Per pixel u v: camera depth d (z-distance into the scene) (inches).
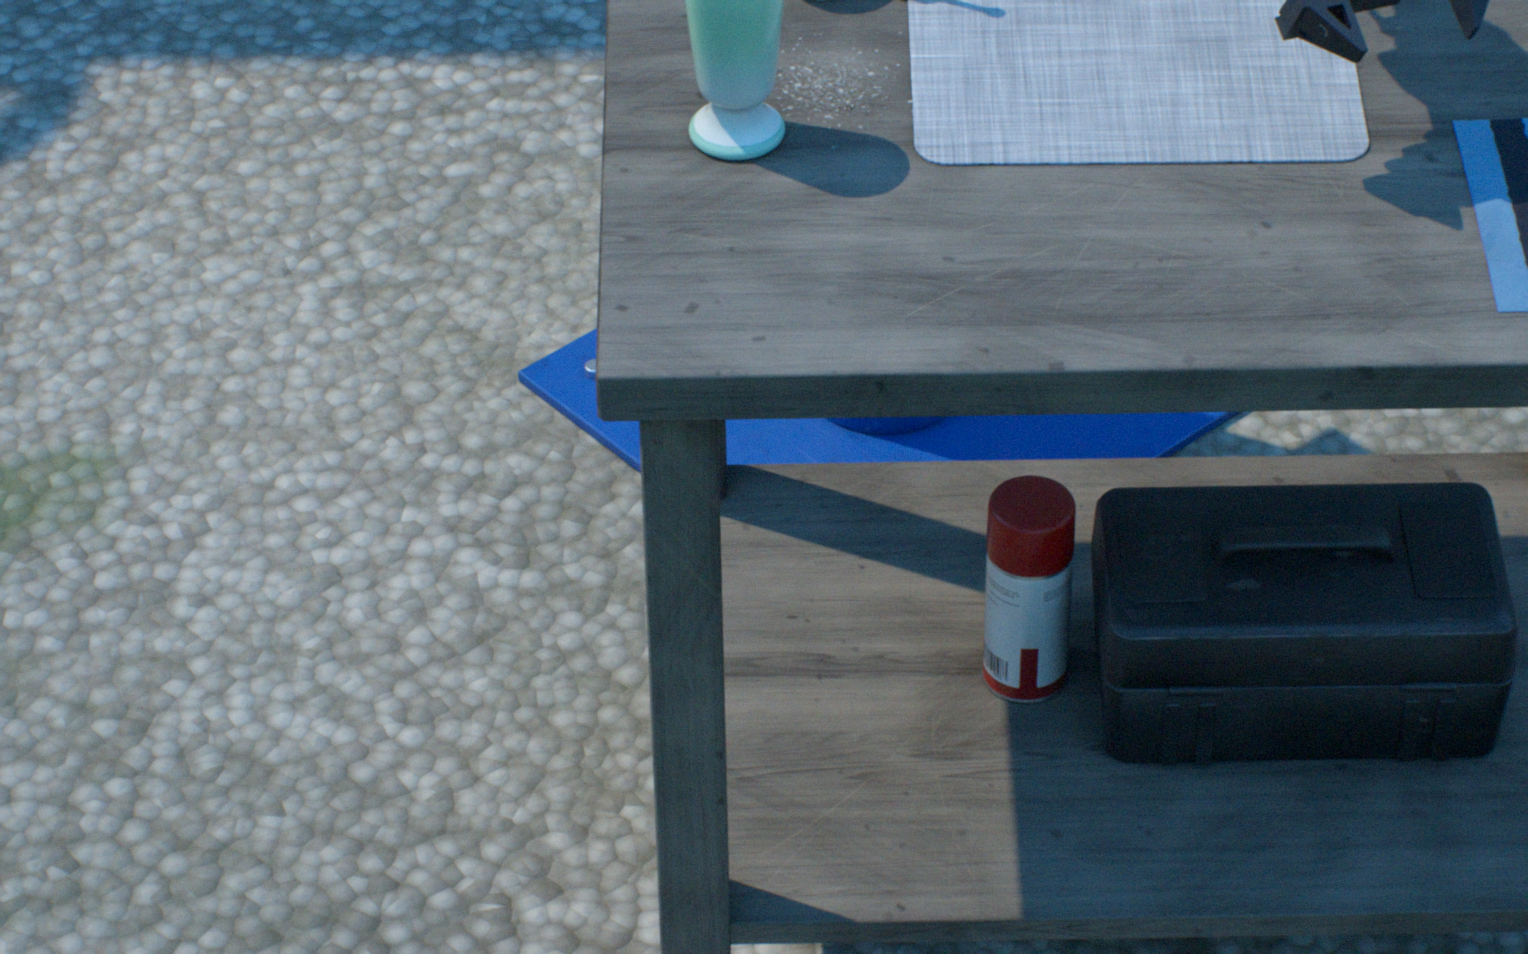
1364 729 120.25
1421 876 117.81
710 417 102.75
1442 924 117.12
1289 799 120.12
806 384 102.09
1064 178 107.69
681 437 104.46
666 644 109.20
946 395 102.39
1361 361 102.06
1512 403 102.83
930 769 121.15
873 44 112.22
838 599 126.62
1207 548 120.07
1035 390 102.32
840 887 117.67
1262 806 119.92
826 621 125.89
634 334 103.05
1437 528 120.52
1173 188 107.33
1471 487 122.01
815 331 103.08
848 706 123.14
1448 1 113.52
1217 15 112.95
